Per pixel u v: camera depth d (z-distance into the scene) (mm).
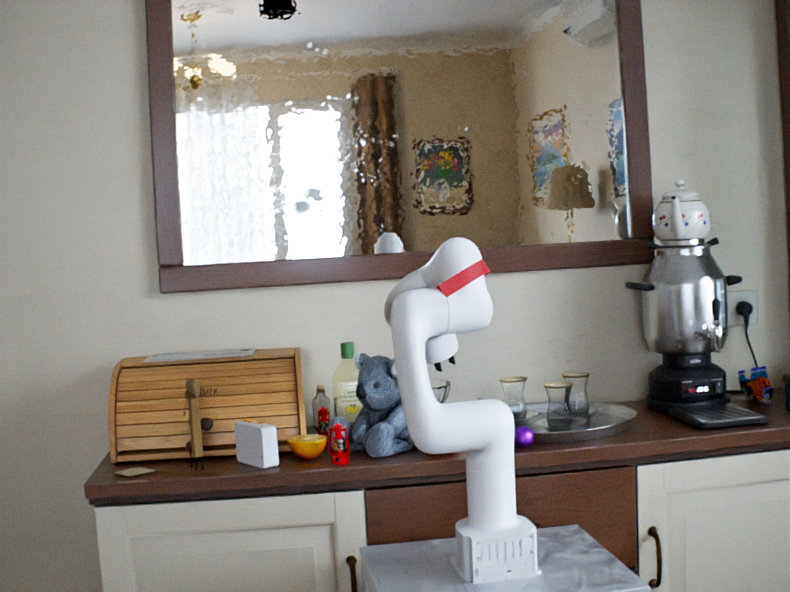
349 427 2214
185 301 2485
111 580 2032
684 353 2378
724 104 2598
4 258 2434
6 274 2436
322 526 2079
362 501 2076
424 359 1791
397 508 2084
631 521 2137
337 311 2523
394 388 2181
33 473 2466
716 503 2158
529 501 2112
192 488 2029
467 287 1844
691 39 2581
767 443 2152
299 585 2073
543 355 2581
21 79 2417
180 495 2039
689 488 2148
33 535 2473
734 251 2620
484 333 2563
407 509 2087
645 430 2229
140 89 2448
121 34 2436
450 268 1862
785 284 2639
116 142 2448
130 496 2030
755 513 2167
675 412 2326
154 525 2036
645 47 2570
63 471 2474
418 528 2091
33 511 2470
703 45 2585
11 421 2454
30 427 2460
